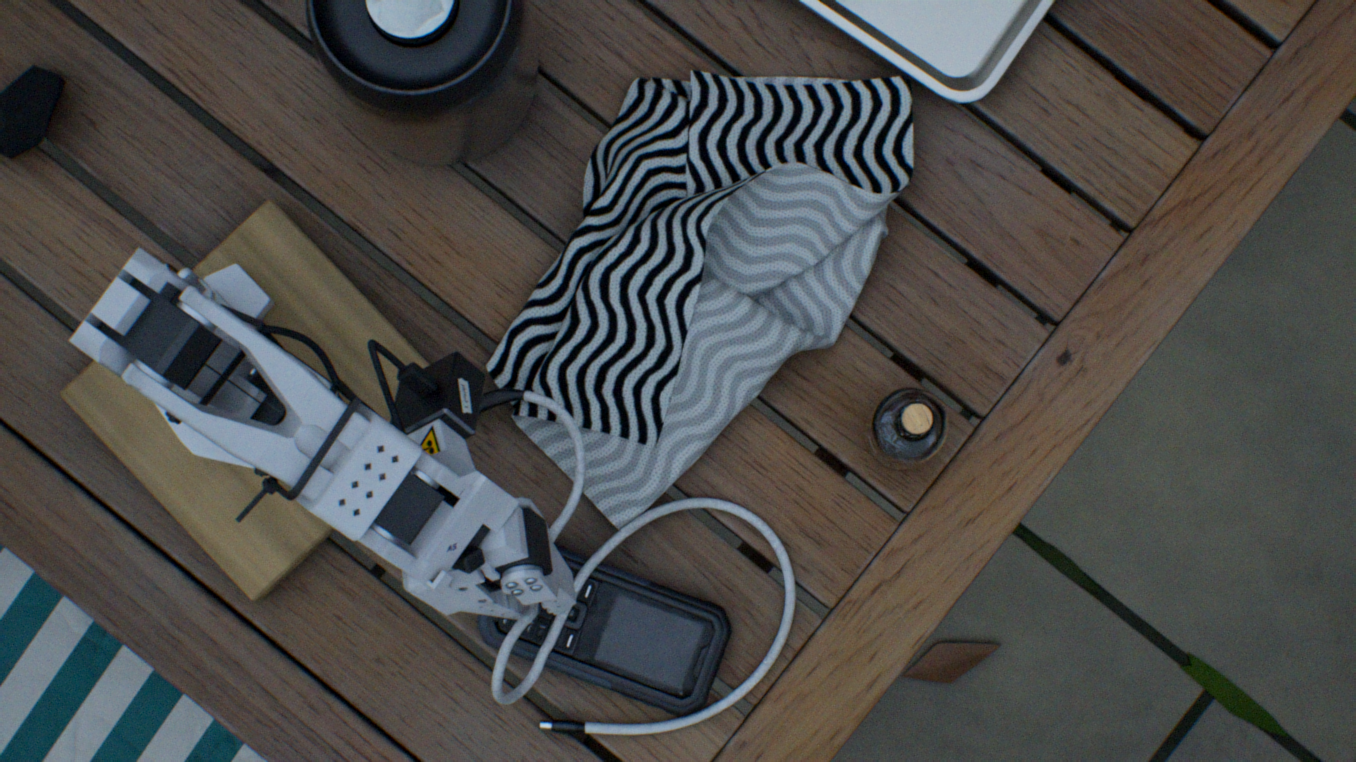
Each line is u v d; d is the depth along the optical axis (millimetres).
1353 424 2120
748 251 1371
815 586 1368
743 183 1339
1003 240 1389
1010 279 1386
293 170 1391
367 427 1160
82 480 1374
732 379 1355
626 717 1360
